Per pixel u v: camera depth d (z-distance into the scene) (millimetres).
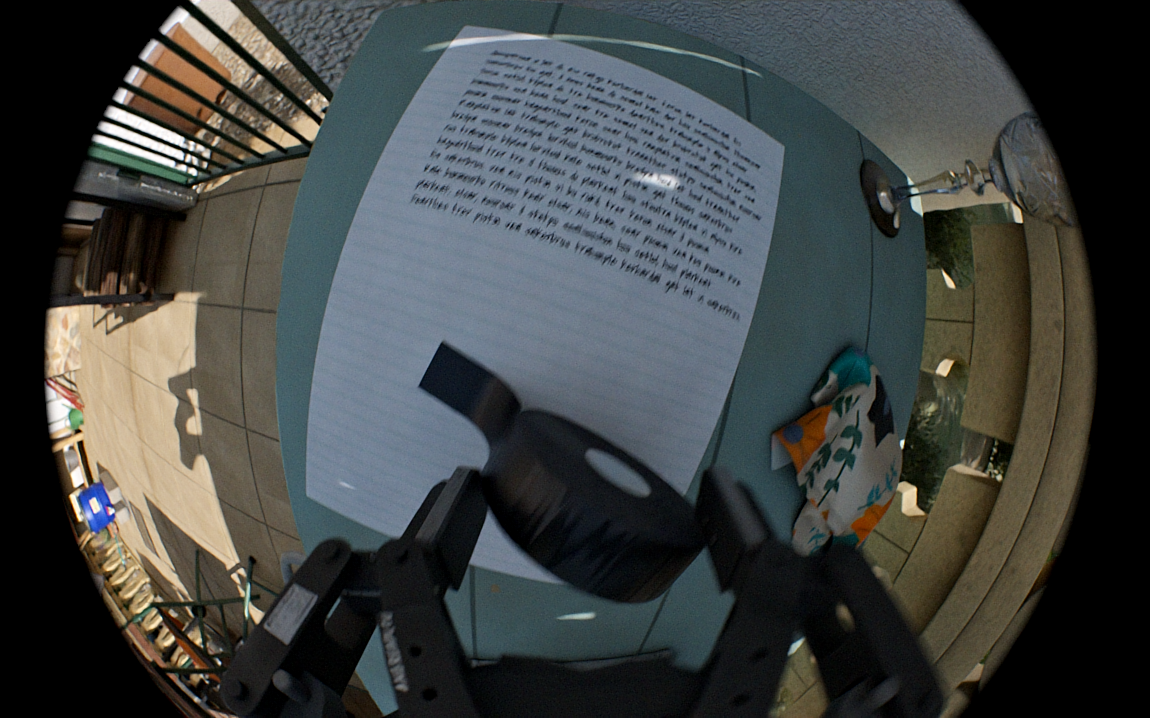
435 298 143
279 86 233
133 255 280
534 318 149
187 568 602
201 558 617
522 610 171
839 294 168
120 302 251
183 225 484
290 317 134
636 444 163
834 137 155
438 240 140
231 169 427
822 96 193
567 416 157
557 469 88
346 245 134
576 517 79
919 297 183
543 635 176
